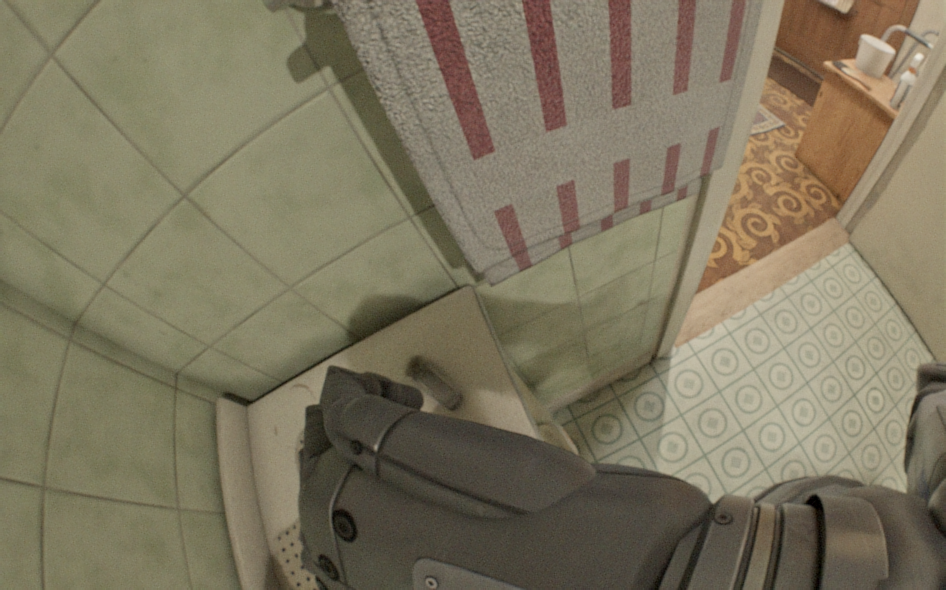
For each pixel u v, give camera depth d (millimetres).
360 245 316
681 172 310
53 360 108
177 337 248
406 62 141
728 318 1209
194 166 160
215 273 235
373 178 268
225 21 107
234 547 238
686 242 639
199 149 155
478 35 146
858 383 1036
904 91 820
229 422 324
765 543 50
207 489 254
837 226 1334
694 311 1230
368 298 379
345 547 62
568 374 917
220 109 147
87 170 94
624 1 157
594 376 1039
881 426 952
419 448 69
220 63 125
